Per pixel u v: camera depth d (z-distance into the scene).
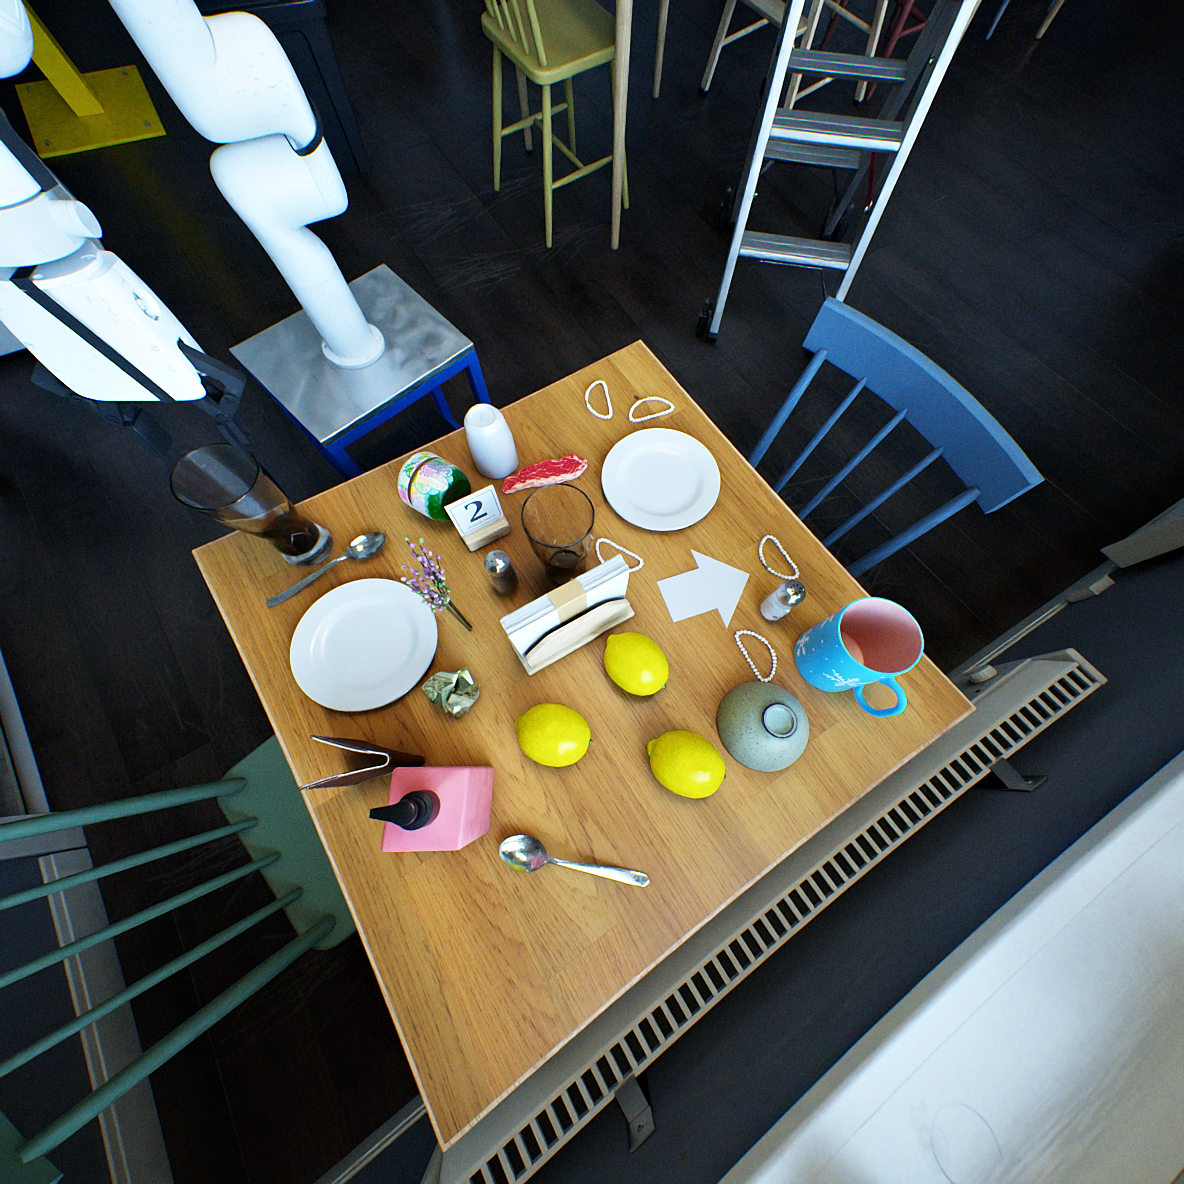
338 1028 1.100
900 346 0.686
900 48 2.416
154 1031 1.096
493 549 0.687
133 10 0.557
